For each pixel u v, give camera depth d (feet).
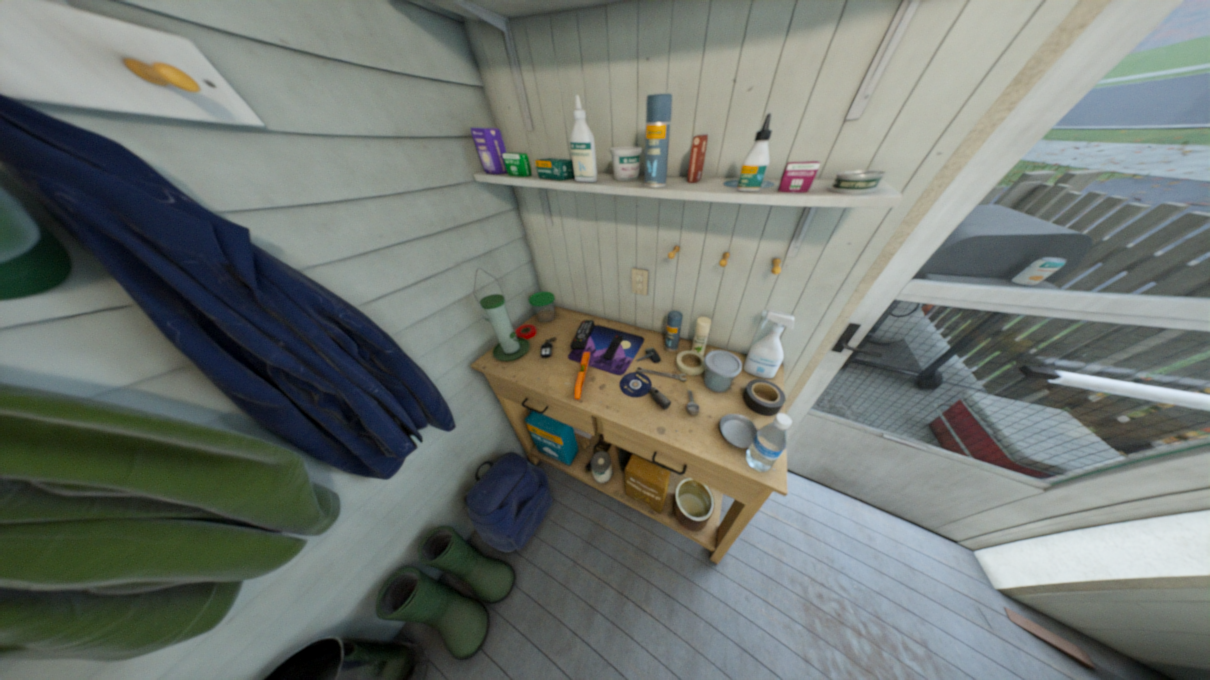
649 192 2.225
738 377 3.229
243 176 1.889
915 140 1.989
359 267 2.404
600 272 3.769
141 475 1.653
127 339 1.764
